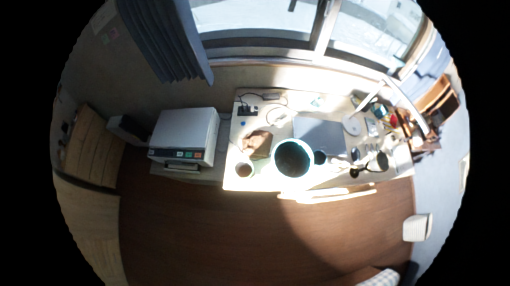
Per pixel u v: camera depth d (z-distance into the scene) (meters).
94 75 0.461
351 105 0.805
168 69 0.580
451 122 0.474
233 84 0.816
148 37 0.368
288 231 1.090
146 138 1.210
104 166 0.980
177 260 0.902
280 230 1.095
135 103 0.895
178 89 0.822
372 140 0.695
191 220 1.103
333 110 0.777
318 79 0.746
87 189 0.593
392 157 0.644
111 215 0.853
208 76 0.574
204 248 0.994
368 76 0.670
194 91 0.856
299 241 1.046
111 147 1.110
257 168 0.621
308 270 0.907
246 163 0.582
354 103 0.788
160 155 0.617
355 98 0.798
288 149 0.582
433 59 0.208
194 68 0.618
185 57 0.524
